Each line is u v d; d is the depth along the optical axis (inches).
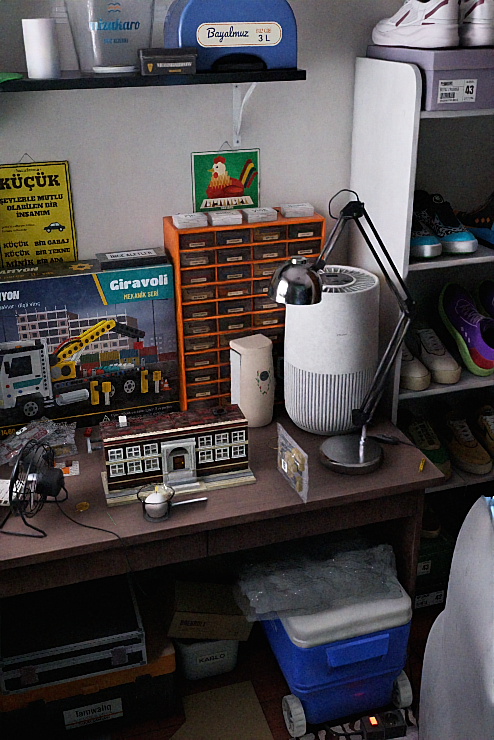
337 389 79.34
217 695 88.25
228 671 91.46
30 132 76.54
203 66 71.39
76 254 82.43
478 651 27.40
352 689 82.81
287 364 81.54
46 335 79.73
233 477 75.24
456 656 30.62
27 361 80.23
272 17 71.35
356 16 81.35
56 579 69.34
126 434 71.95
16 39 72.99
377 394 76.93
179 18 69.69
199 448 73.48
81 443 82.04
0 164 76.89
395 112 76.05
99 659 79.05
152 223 83.68
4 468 77.80
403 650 82.67
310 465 77.75
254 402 83.04
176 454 76.53
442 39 71.58
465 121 88.98
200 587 85.99
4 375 80.10
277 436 82.96
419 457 78.90
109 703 82.67
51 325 79.47
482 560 29.73
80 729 83.16
